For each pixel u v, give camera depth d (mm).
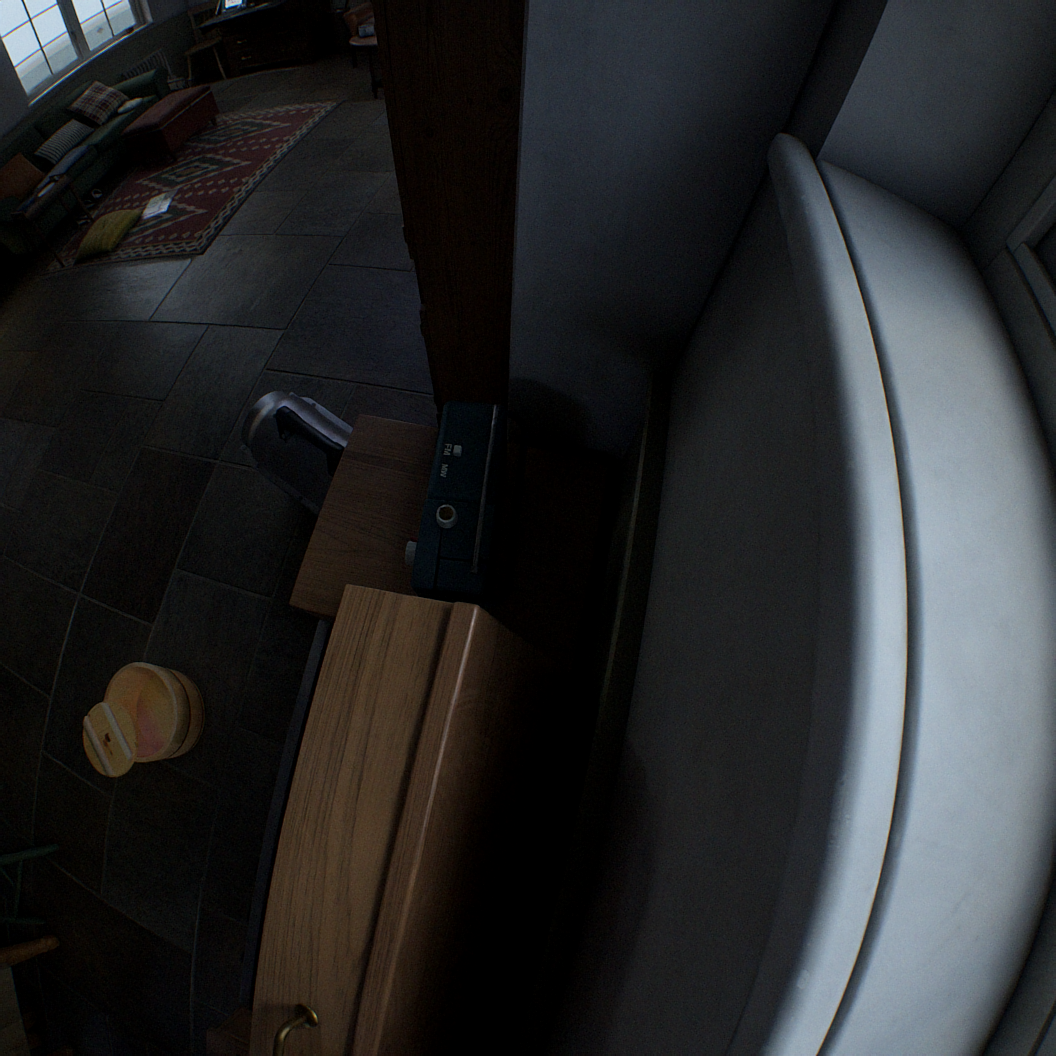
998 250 188
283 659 1370
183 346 1753
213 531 1491
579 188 386
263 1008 240
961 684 121
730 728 247
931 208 222
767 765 198
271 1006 240
